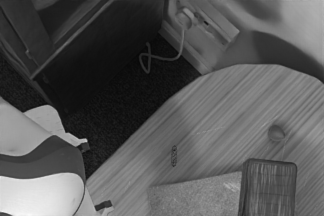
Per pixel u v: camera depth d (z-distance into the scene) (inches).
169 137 43.85
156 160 43.62
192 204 42.13
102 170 43.44
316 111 44.36
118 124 73.36
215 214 42.09
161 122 43.97
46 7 47.40
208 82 44.42
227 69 44.58
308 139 44.08
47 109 35.06
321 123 44.26
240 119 44.14
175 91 74.04
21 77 73.74
